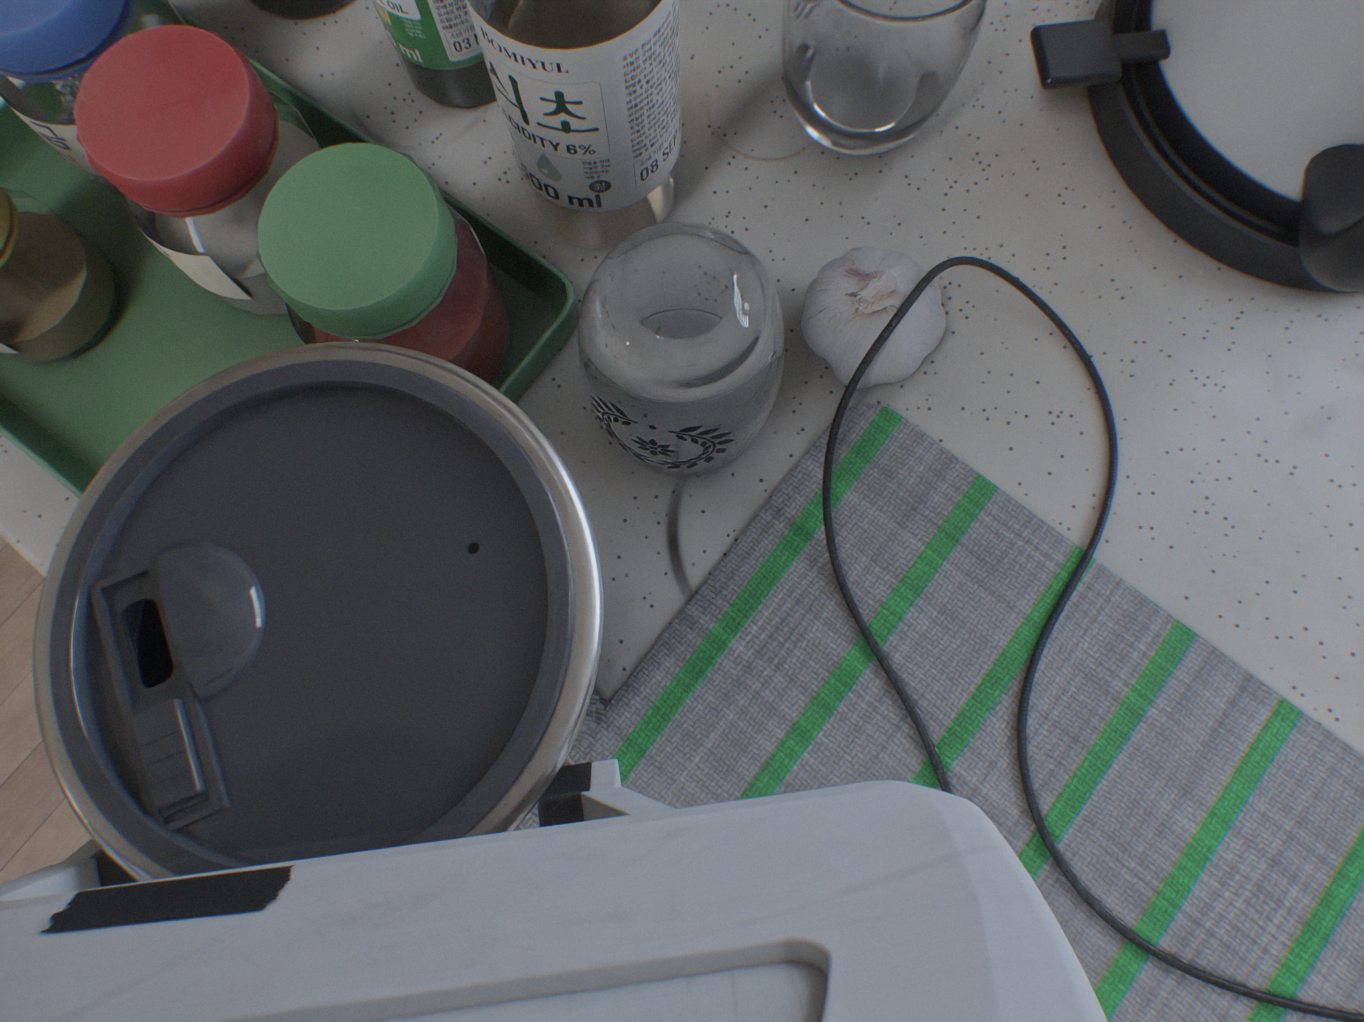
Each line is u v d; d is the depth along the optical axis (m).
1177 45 0.332
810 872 0.109
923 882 0.104
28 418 0.356
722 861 0.114
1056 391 0.351
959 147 0.375
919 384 0.353
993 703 0.324
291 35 0.396
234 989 0.100
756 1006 0.090
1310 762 0.317
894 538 0.338
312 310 0.269
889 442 0.346
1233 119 0.322
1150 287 0.359
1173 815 0.314
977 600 0.332
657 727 0.326
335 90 0.389
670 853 0.118
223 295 0.341
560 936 0.102
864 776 0.320
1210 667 0.325
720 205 0.372
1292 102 0.303
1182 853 0.311
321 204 0.275
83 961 0.109
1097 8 0.388
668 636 0.332
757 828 0.122
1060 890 0.310
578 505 0.165
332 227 0.273
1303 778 0.316
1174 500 0.340
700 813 0.128
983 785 0.318
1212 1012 0.300
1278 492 0.340
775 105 0.381
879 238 0.367
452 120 0.384
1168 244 0.363
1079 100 0.378
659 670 0.330
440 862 0.123
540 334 0.359
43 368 0.362
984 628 0.330
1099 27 0.339
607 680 0.307
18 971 0.109
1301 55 0.292
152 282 0.369
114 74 0.287
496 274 0.365
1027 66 0.382
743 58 0.387
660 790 0.321
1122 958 0.305
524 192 0.376
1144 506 0.340
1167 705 0.322
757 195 0.372
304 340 0.314
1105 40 0.337
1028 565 0.334
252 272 0.330
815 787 0.320
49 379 0.361
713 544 0.341
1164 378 0.351
